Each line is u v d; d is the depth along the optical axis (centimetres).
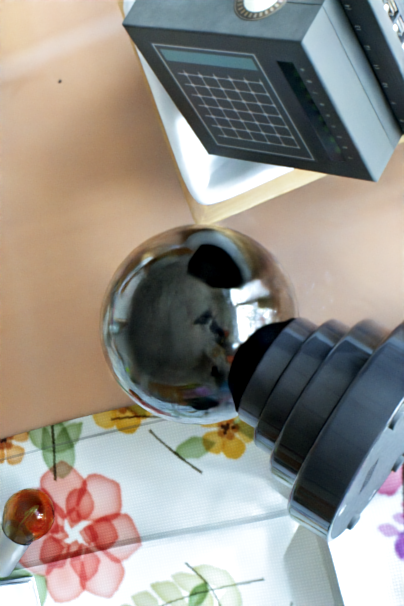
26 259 59.6
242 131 45.9
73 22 56.8
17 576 62.2
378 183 51.8
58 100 57.7
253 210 54.3
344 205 52.5
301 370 47.4
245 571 56.7
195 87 44.9
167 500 57.9
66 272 58.7
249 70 42.1
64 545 60.7
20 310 60.1
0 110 59.1
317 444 45.7
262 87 42.7
